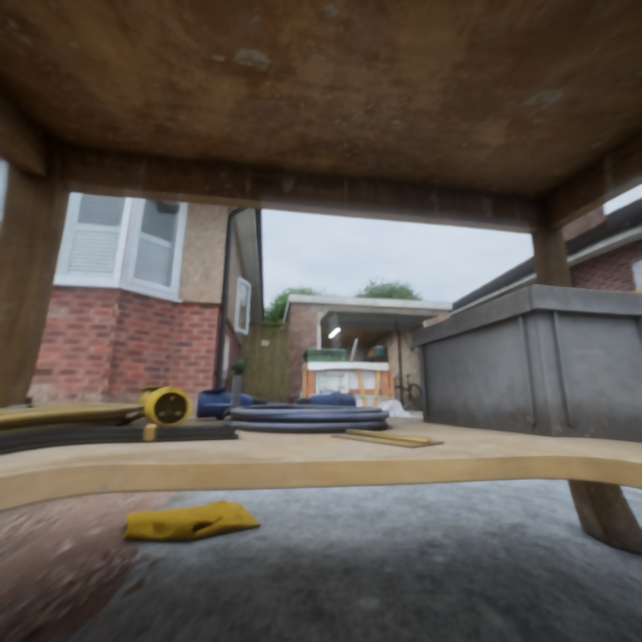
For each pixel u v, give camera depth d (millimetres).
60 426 375
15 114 693
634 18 571
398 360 10593
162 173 782
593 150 772
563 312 396
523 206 930
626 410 385
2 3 566
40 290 689
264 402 651
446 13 507
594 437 369
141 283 3614
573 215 853
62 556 654
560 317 395
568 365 383
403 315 7354
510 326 430
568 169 821
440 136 719
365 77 586
